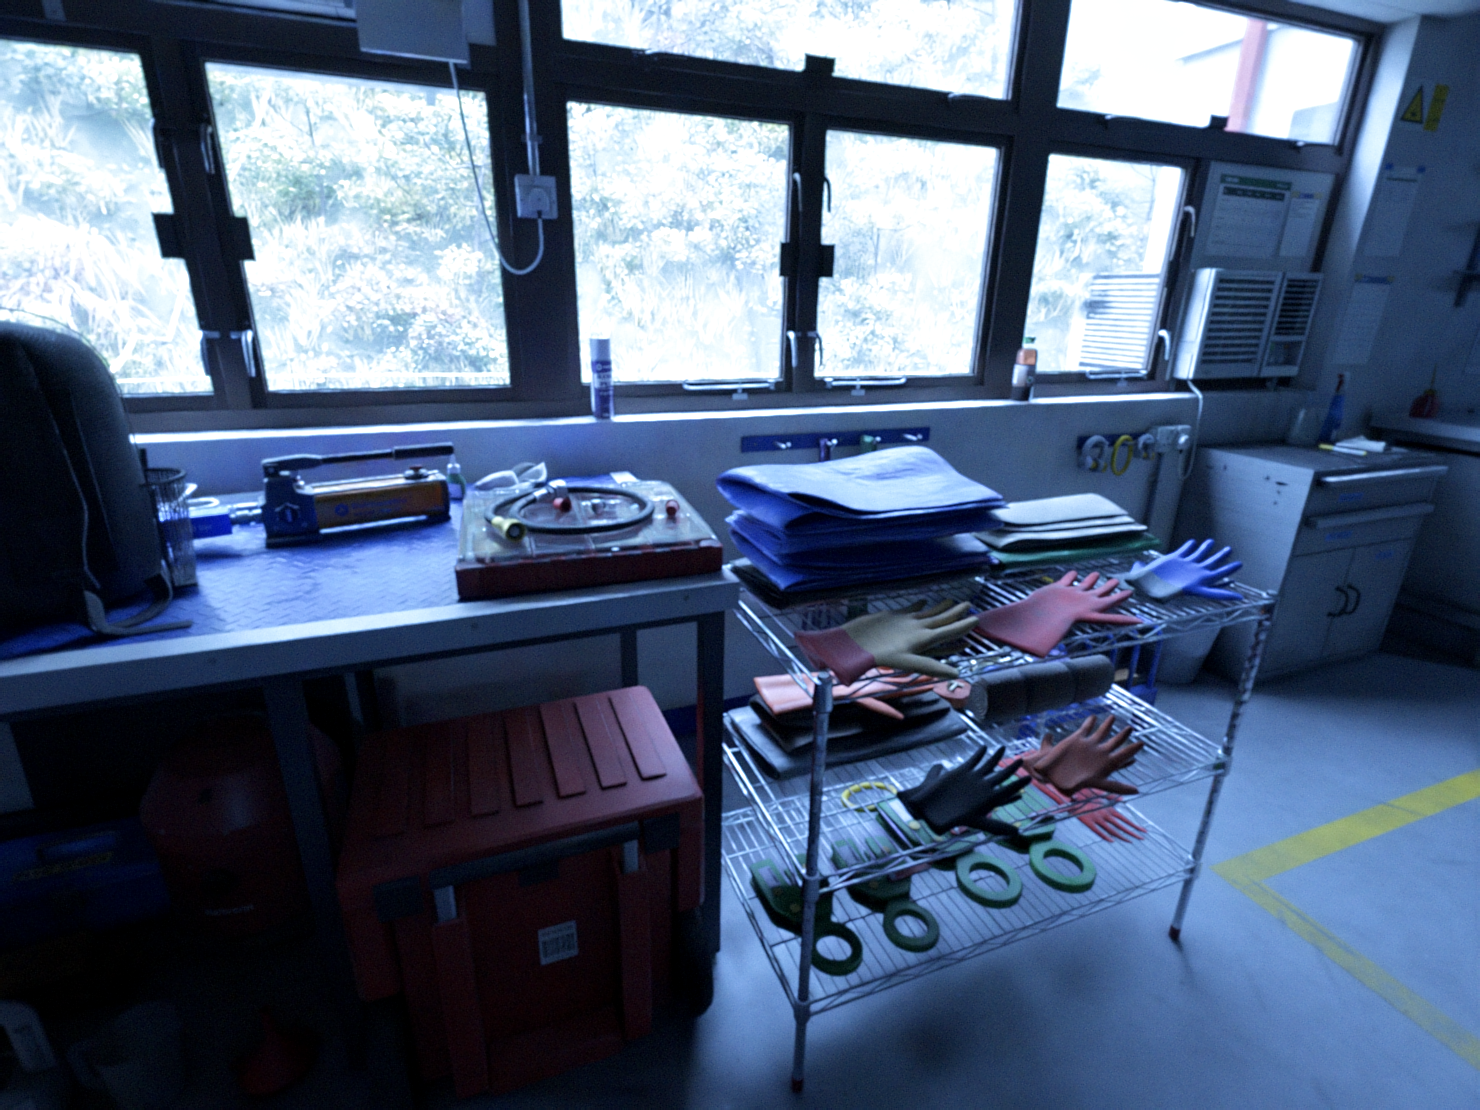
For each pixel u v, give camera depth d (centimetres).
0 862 148.8
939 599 243.8
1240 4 225.4
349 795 184.9
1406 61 243.4
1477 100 260.9
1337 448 255.5
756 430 199.8
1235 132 240.4
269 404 166.0
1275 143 248.0
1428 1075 128.1
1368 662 276.8
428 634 100.4
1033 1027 135.3
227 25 142.2
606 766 127.1
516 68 161.6
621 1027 124.0
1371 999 142.0
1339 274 268.0
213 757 136.2
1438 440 276.8
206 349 158.5
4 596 93.4
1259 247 260.4
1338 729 232.5
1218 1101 123.3
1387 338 285.1
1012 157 213.1
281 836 139.3
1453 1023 137.4
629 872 112.4
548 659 199.1
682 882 125.1
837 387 217.2
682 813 120.3
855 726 134.8
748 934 153.9
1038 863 141.1
